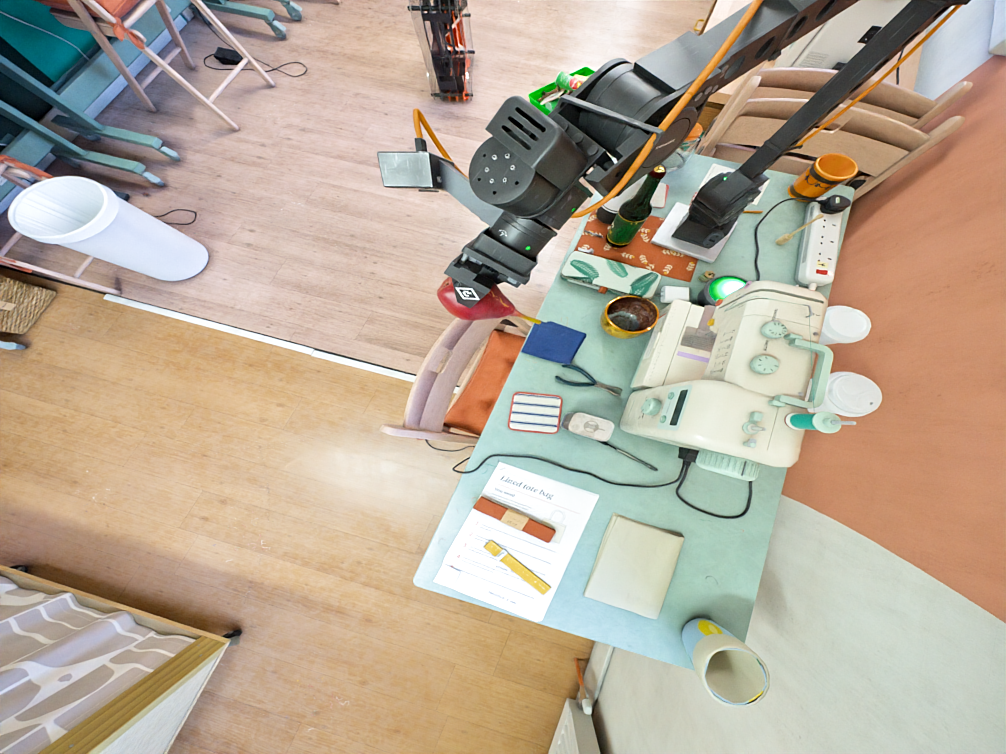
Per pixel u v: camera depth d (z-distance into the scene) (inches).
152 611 48.08
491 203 9.56
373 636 47.38
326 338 58.29
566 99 9.23
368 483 52.42
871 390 20.33
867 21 28.11
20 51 59.27
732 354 16.99
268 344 57.99
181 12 68.71
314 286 60.72
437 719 45.05
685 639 21.83
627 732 34.50
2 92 59.32
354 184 66.18
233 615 47.98
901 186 31.20
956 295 22.81
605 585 23.48
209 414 55.01
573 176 9.65
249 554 49.92
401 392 55.98
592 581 23.54
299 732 44.67
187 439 54.02
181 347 57.83
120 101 71.25
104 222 45.64
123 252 50.34
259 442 53.93
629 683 37.44
